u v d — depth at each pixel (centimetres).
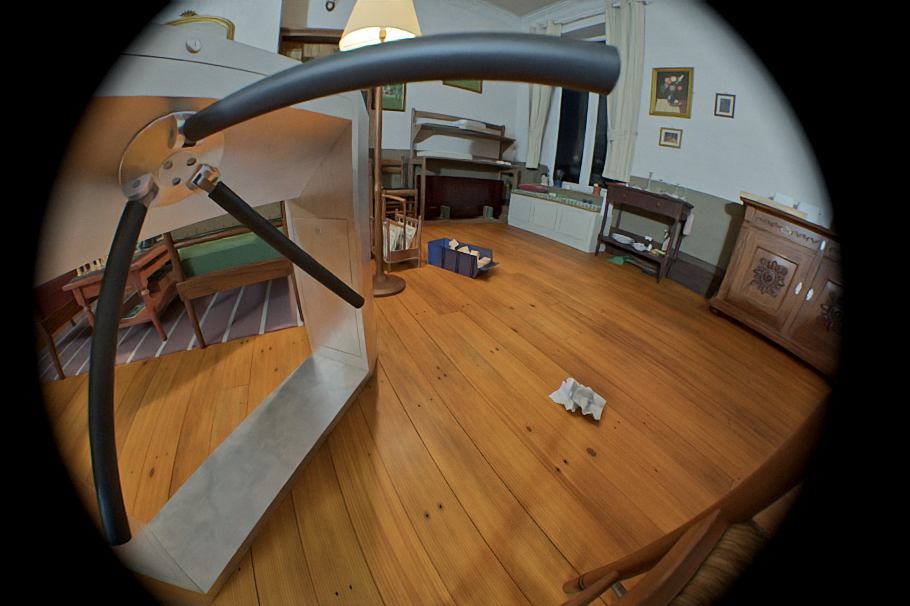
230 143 30.6
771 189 106.3
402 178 307.5
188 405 65.2
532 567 38.4
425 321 124.4
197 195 33.1
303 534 41.9
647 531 40.2
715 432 61.4
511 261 212.8
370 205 276.0
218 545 31.6
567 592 31.6
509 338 115.1
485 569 38.8
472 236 283.0
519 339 114.6
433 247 186.0
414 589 34.9
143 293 77.2
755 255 112.1
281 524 42.6
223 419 64.4
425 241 253.2
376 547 42.2
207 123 18.2
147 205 21.9
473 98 305.0
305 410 69.7
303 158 50.8
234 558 31.1
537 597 32.4
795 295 87.0
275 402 70.5
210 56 17.8
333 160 57.1
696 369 93.7
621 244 226.1
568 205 271.0
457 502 53.1
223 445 53.6
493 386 88.8
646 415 73.8
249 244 97.1
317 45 191.4
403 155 294.6
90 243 18.1
